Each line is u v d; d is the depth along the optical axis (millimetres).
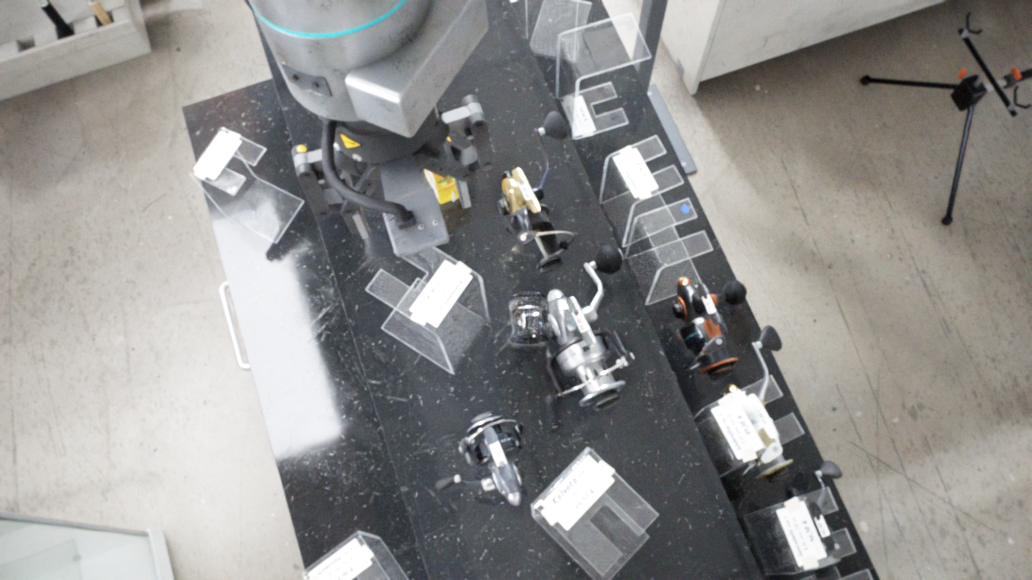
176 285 2247
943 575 1978
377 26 441
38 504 2065
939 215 2279
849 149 2348
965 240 2254
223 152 1265
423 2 465
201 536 2034
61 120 2419
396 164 565
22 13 2363
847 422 2100
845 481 2053
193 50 2490
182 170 2360
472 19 488
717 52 2240
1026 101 2390
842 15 2296
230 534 2035
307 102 496
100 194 2340
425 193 543
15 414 2140
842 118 2380
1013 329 2171
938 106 2389
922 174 2319
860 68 2433
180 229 2301
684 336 1207
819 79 2423
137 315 2222
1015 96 1961
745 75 2431
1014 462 2061
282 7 422
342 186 502
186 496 2066
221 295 1467
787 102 2400
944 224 2264
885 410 2108
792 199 2301
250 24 2516
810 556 1063
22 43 2357
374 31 443
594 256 1101
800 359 2154
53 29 2345
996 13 2489
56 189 2347
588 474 897
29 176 2362
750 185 2316
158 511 2055
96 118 2420
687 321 1213
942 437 2084
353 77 456
